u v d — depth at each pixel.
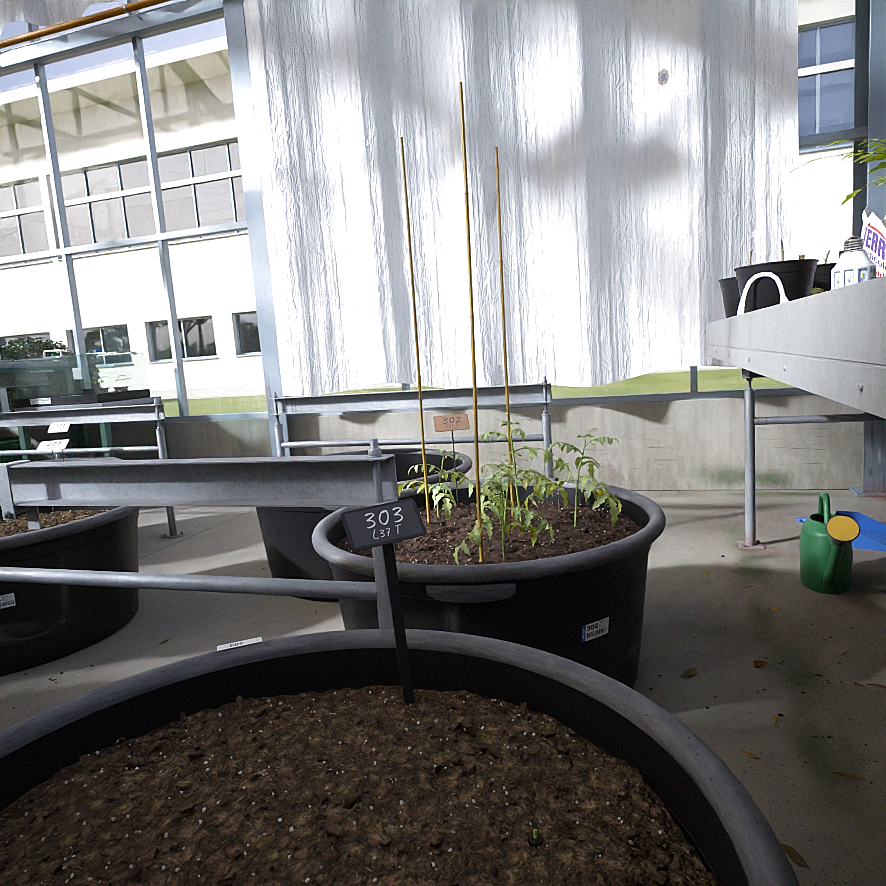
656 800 0.647
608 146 2.981
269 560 2.239
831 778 1.115
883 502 2.785
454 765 0.725
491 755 0.727
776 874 0.465
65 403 3.684
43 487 1.172
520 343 3.248
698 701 1.377
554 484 1.579
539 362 3.242
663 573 2.137
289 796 0.690
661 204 2.950
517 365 3.262
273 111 3.384
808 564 1.911
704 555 2.282
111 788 0.716
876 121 2.707
